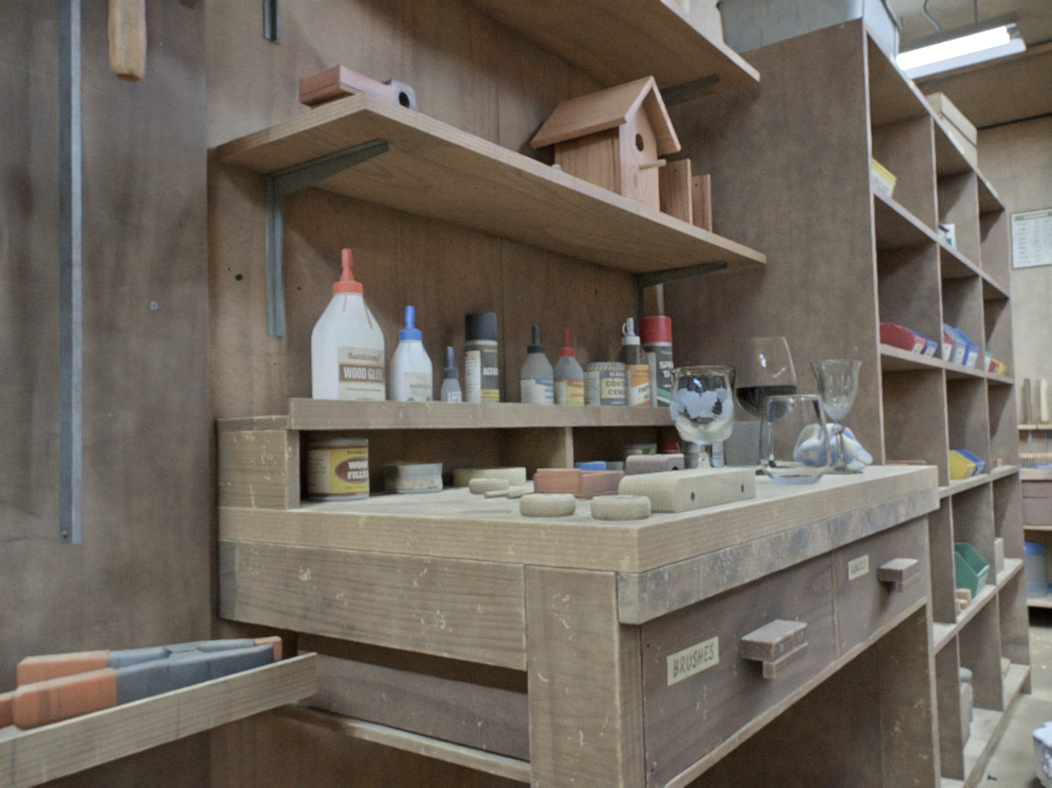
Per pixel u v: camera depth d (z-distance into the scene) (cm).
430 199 120.1
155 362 92.0
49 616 82.2
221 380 100.4
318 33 114.9
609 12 144.6
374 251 121.1
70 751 64.2
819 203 170.8
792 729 171.6
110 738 66.6
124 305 89.6
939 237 216.0
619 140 140.4
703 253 161.4
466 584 76.7
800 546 95.8
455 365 133.8
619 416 146.3
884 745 154.9
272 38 108.3
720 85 176.3
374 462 119.1
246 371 103.2
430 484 113.0
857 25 167.4
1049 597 403.7
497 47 146.5
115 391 88.4
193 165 96.9
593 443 164.9
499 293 143.6
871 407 164.1
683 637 76.5
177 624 92.6
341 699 92.1
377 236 121.7
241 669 79.3
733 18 198.4
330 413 95.7
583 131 141.1
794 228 173.7
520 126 150.7
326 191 114.6
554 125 147.8
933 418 213.5
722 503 84.6
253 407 103.8
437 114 133.3
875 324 164.0
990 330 315.1
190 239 96.1
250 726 101.3
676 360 188.5
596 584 68.7
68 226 80.2
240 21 105.0
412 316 116.3
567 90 163.6
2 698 69.4
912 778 152.1
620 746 67.2
